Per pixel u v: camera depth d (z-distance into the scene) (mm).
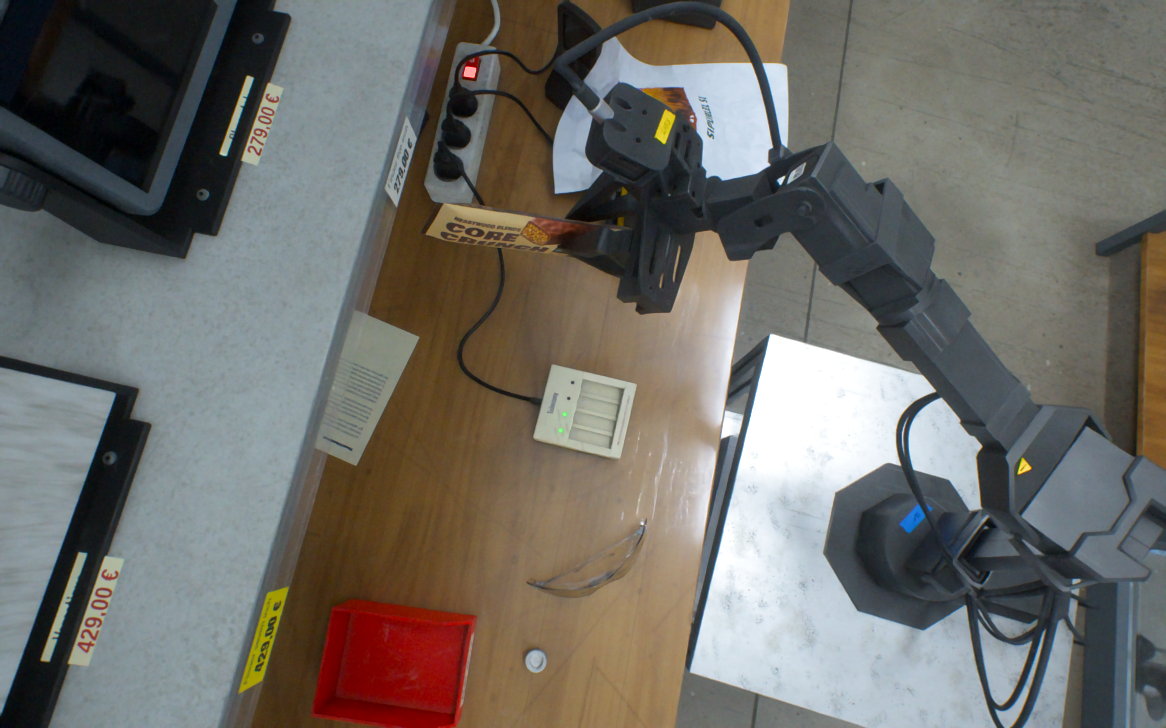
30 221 419
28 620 328
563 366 807
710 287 829
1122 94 1895
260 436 390
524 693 728
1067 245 1796
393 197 444
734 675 831
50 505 330
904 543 786
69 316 406
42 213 421
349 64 443
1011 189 1832
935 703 824
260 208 421
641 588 752
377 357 810
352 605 712
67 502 338
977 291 1769
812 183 380
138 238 384
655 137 387
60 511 335
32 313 406
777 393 908
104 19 326
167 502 382
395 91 439
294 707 726
